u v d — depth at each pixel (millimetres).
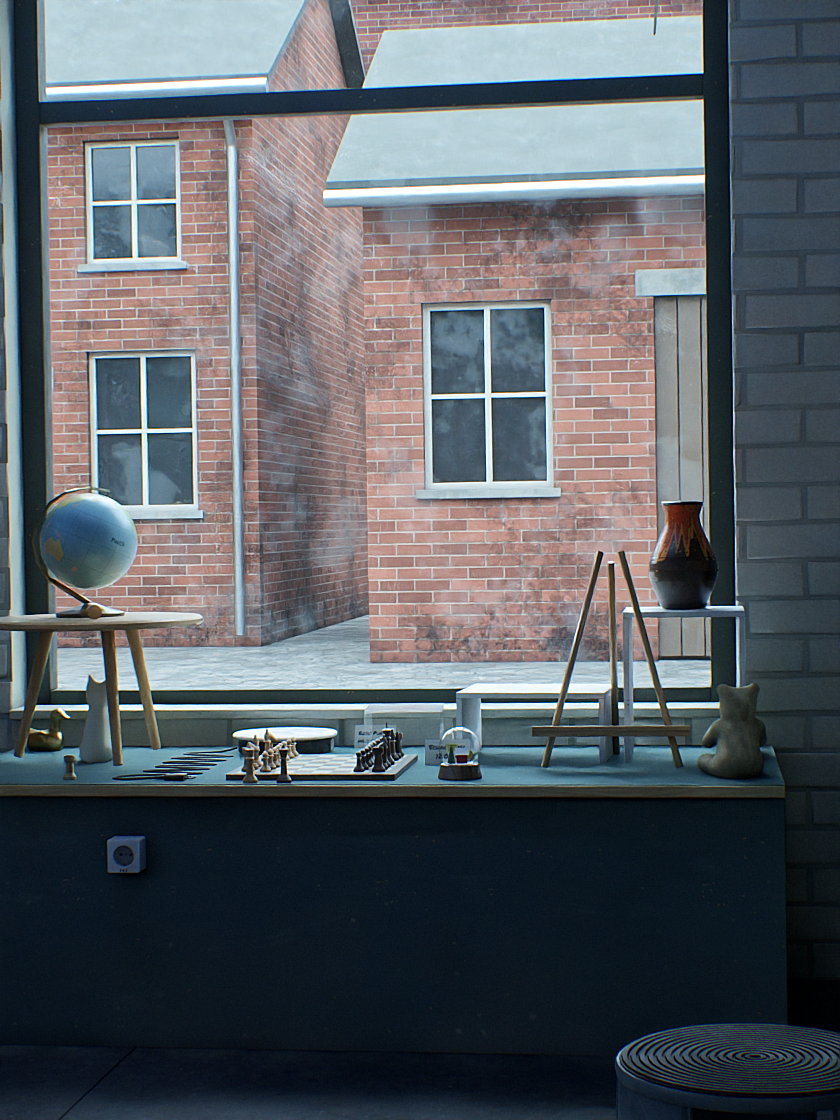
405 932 3810
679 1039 2194
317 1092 3558
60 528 4170
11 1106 3501
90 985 3891
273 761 3979
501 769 3991
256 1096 3539
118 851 3852
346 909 3824
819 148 4320
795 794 4354
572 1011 3772
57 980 3900
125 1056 3819
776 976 3722
